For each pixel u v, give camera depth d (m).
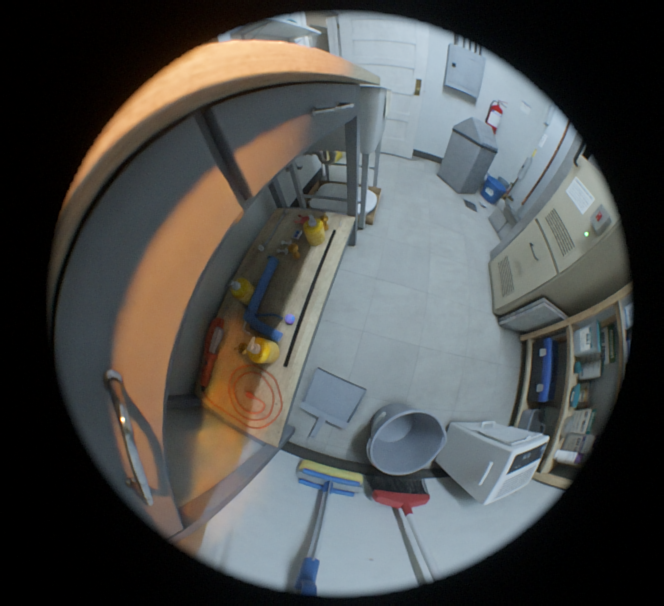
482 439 0.350
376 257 0.972
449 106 0.665
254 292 0.603
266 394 0.527
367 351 0.800
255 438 0.477
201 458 0.269
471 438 0.409
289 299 0.644
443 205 1.138
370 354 0.795
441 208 1.123
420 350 0.783
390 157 1.459
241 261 0.784
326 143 0.531
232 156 0.098
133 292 0.056
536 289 0.449
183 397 0.436
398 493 0.310
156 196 0.051
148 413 0.059
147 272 0.065
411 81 0.502
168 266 0.083
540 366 0.480
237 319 0.628
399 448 0.559
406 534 0.129
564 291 0.310
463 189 1.149
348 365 0.783
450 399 0.680
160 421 0.070
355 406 0.710
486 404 0.632
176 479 0.119
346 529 0.173
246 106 0.067
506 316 0.719
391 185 1.230
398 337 0.813
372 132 0.441
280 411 0.500
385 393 0.726
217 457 0.322
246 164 0.117
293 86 0.086
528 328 0.650
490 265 0.900
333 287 0.921
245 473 0.255
